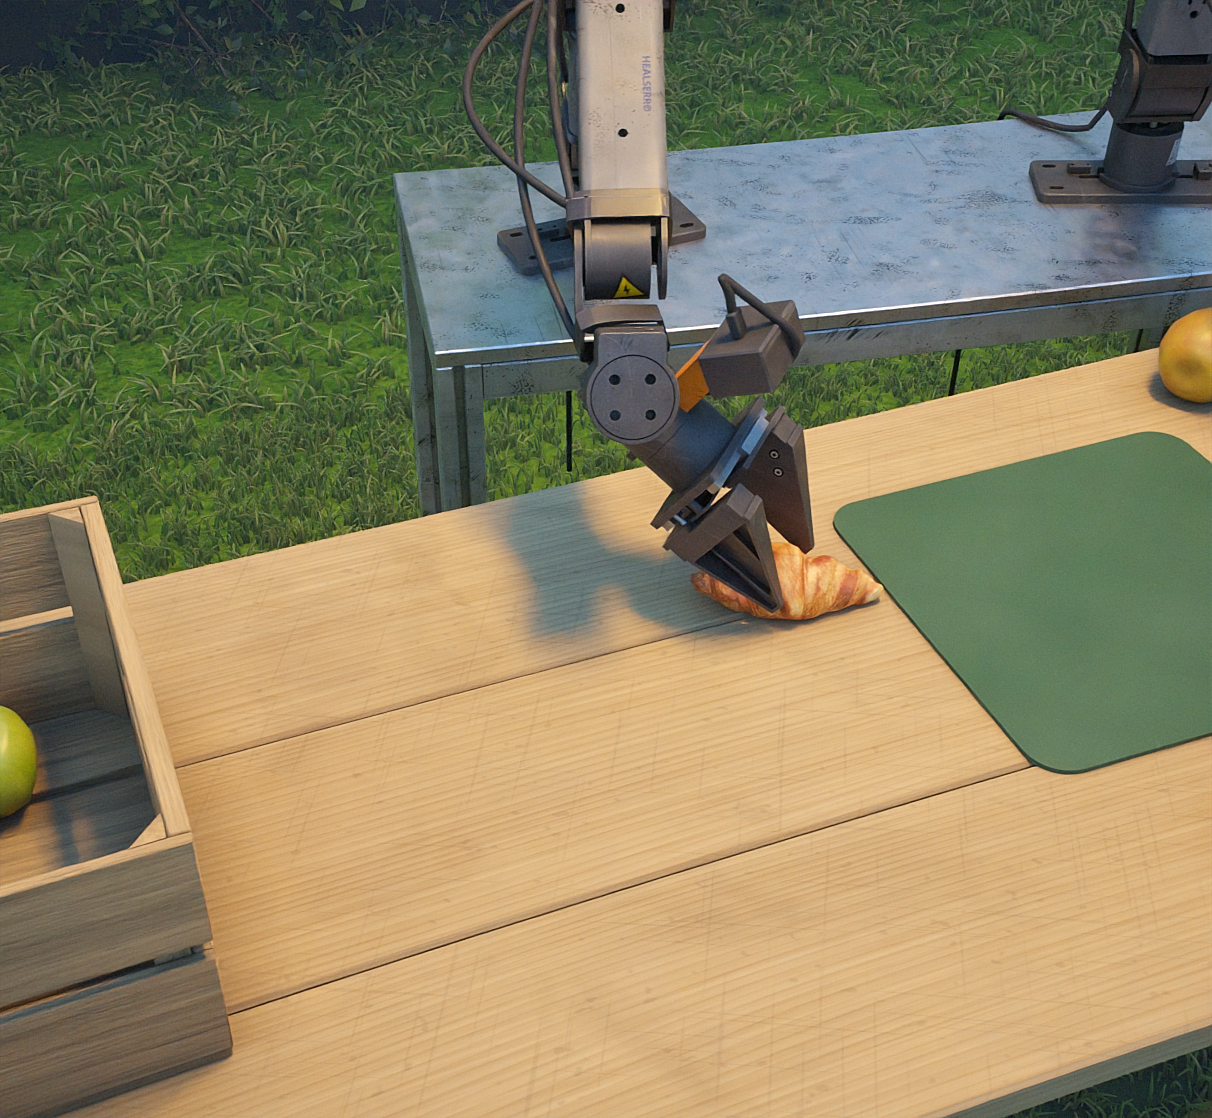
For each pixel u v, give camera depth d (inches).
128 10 142.59
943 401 56.30
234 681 45.42
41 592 41.46
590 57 45.63
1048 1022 37.17
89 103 143.68
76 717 43.95
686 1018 37.08
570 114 56.50
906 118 141.71
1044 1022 37.17
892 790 42.42
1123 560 49.48
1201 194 64.94
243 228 127.42
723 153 68.84
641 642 46.85
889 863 40.56
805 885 40.00
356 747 43.48
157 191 130.31
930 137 69.93
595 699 44.92
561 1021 37.00
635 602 48.07
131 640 36.60
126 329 115.45
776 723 44.25
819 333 59.49
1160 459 53.45
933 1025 37.04
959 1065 36.29
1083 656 46.20
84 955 32.87
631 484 52.56
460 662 46.04
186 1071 36.09
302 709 44.58
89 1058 34.64
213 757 43.37
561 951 38.45
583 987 37.69
